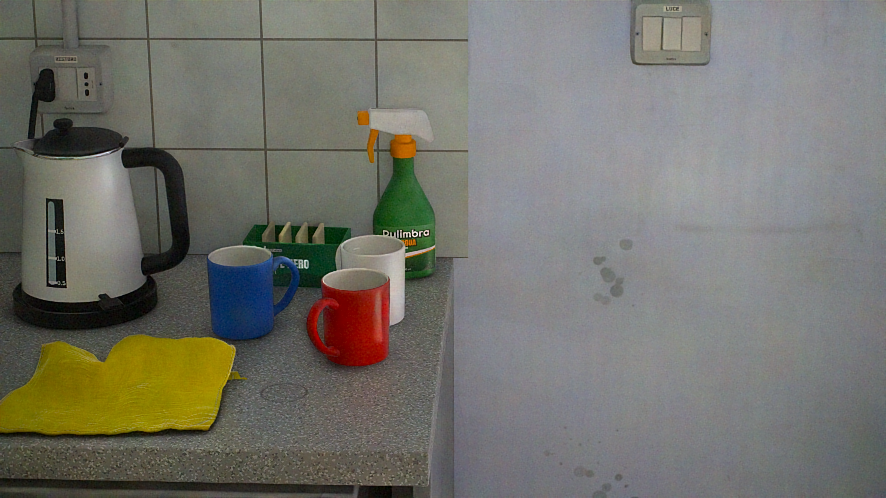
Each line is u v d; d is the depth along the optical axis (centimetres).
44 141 229.9
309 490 204.7
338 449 198.1
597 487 265.8
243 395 211.7
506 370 260.7
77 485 206.1
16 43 248.5
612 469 264.8
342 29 245.7
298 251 243.1
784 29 243.2
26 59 249.2
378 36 245.8
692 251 253.7
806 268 253.7
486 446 264.6
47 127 252.1
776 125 247.4
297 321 233.2
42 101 246.3
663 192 251.2
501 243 254.7
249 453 198.2
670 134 248.6
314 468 198.4
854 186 249.6
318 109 249.4
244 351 224.0
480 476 266.2
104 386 208.9
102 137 231.1
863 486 263.7
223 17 246.0
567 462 264.8
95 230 229.3
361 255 227.4
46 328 231.4
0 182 255.0
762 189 250.4
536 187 251.9
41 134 252.5
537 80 247.1
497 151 250.5
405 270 246.6
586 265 255.1
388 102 248.6
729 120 247.5
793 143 248.1
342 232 248.9
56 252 229.3
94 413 205.4
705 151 249.1
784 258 253.4
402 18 244.8
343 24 245.5
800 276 254.1
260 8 245.3
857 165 248.6
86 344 226.4
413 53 246.3
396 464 197.8
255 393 212.2
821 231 251.8
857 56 243.9
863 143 247.6
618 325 257.7
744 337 257.3
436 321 232.9
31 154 228.7
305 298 240.8
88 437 201.2
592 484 265.7
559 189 251.8
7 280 247.8
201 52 247.7
